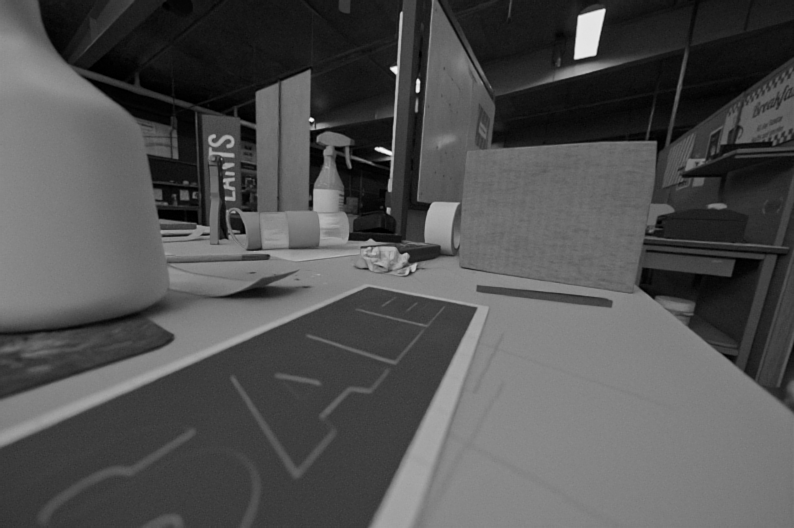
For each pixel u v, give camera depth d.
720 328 2.233
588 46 4.391
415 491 0.075
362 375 0.125
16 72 0.130
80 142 0.143
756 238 1.989
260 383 0.116
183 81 6.350
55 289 0.142
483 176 0.380
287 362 0.132
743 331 1.848
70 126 0.140
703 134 3.046
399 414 0.102
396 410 0.104
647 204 0.298
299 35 4.787
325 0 4.033
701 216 1.921
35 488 0.070
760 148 1.771
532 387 0.126
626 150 0.303
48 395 0.105
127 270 0.164
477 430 0.099
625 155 0.304
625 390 0.128
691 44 4.139
